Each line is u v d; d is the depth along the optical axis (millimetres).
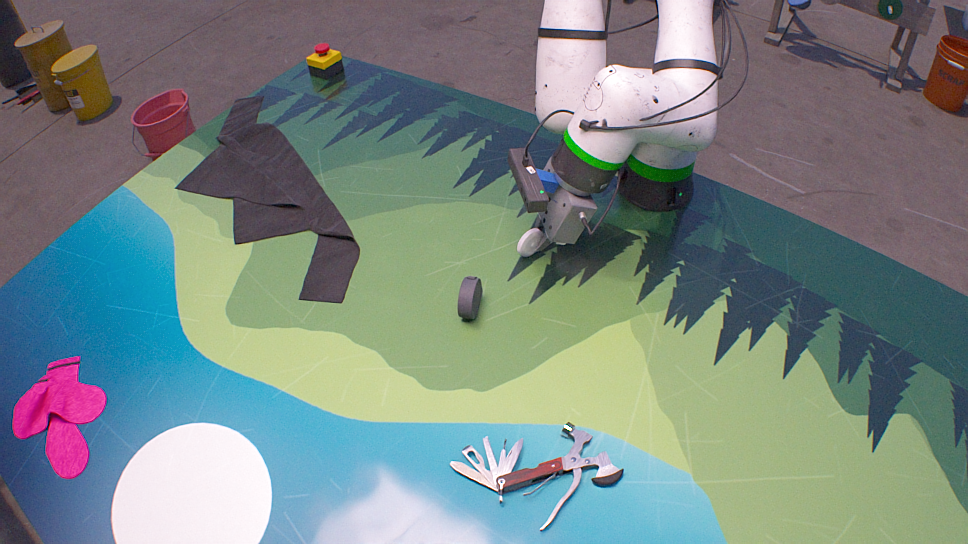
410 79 1520
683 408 874
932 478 756
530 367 934
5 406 889
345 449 850
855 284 1019
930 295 993
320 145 1342
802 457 806
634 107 824
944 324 946
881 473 774
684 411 871
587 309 1005
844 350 925
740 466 806
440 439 858
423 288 1047
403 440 858
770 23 3293
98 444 847
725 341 951
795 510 753
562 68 1007
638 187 1148
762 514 755
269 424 878
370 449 849
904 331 942
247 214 1185
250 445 854
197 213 1208
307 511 786
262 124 1376
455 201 1193
